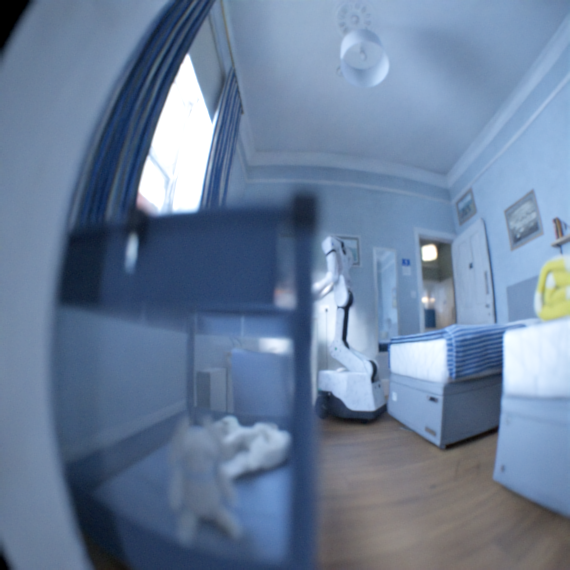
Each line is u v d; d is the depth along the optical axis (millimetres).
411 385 1632
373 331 3261
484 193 2697
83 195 458
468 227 3190
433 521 622
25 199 92
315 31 1678
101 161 534
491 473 775
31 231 108
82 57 111
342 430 1814
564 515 247
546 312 556
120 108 531
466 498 681
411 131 2819
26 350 104
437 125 2592
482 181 2706
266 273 351
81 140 165
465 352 1173
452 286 5449
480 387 1226
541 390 509
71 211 411
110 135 549
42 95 70
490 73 1535
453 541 487
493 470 791
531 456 487
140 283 338
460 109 2211
